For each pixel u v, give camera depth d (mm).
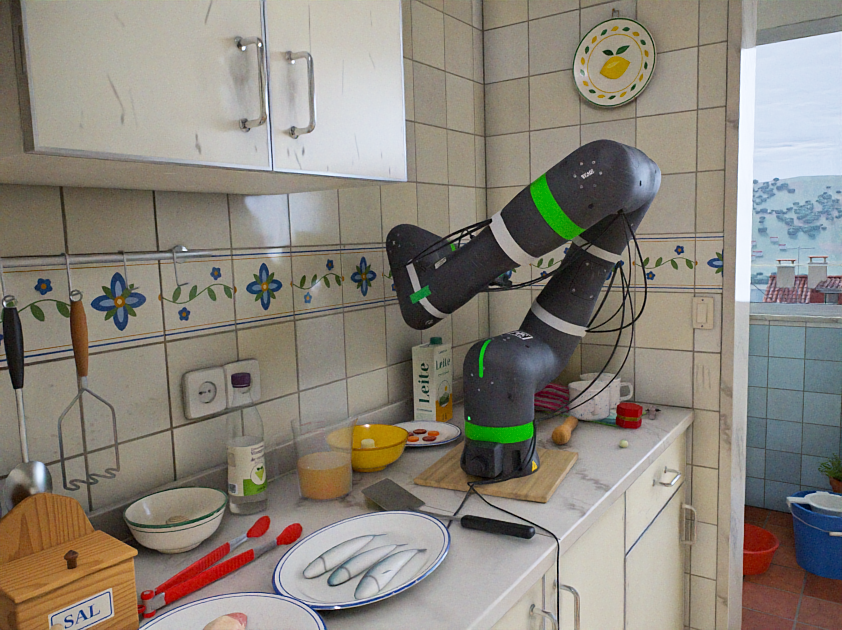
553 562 986
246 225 1248
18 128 625
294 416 1371
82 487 1010
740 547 1833
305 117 899
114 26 675
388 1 1036
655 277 1732
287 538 1010
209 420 1197
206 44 766
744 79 1604
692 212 1662
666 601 1627
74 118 645
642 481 1418
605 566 1242
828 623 2285
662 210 1703
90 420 1016
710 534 1725
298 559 932
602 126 1767
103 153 670
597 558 1204
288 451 1331
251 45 819
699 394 1702
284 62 864
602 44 1734
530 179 1902
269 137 848
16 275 921
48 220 953
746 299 1752
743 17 1562
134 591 796
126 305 1057
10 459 924
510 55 1893
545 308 1353
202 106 764
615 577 1293
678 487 1692
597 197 1091
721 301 1647
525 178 1909
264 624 770
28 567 754
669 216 1695
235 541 998
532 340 1316
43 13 618
